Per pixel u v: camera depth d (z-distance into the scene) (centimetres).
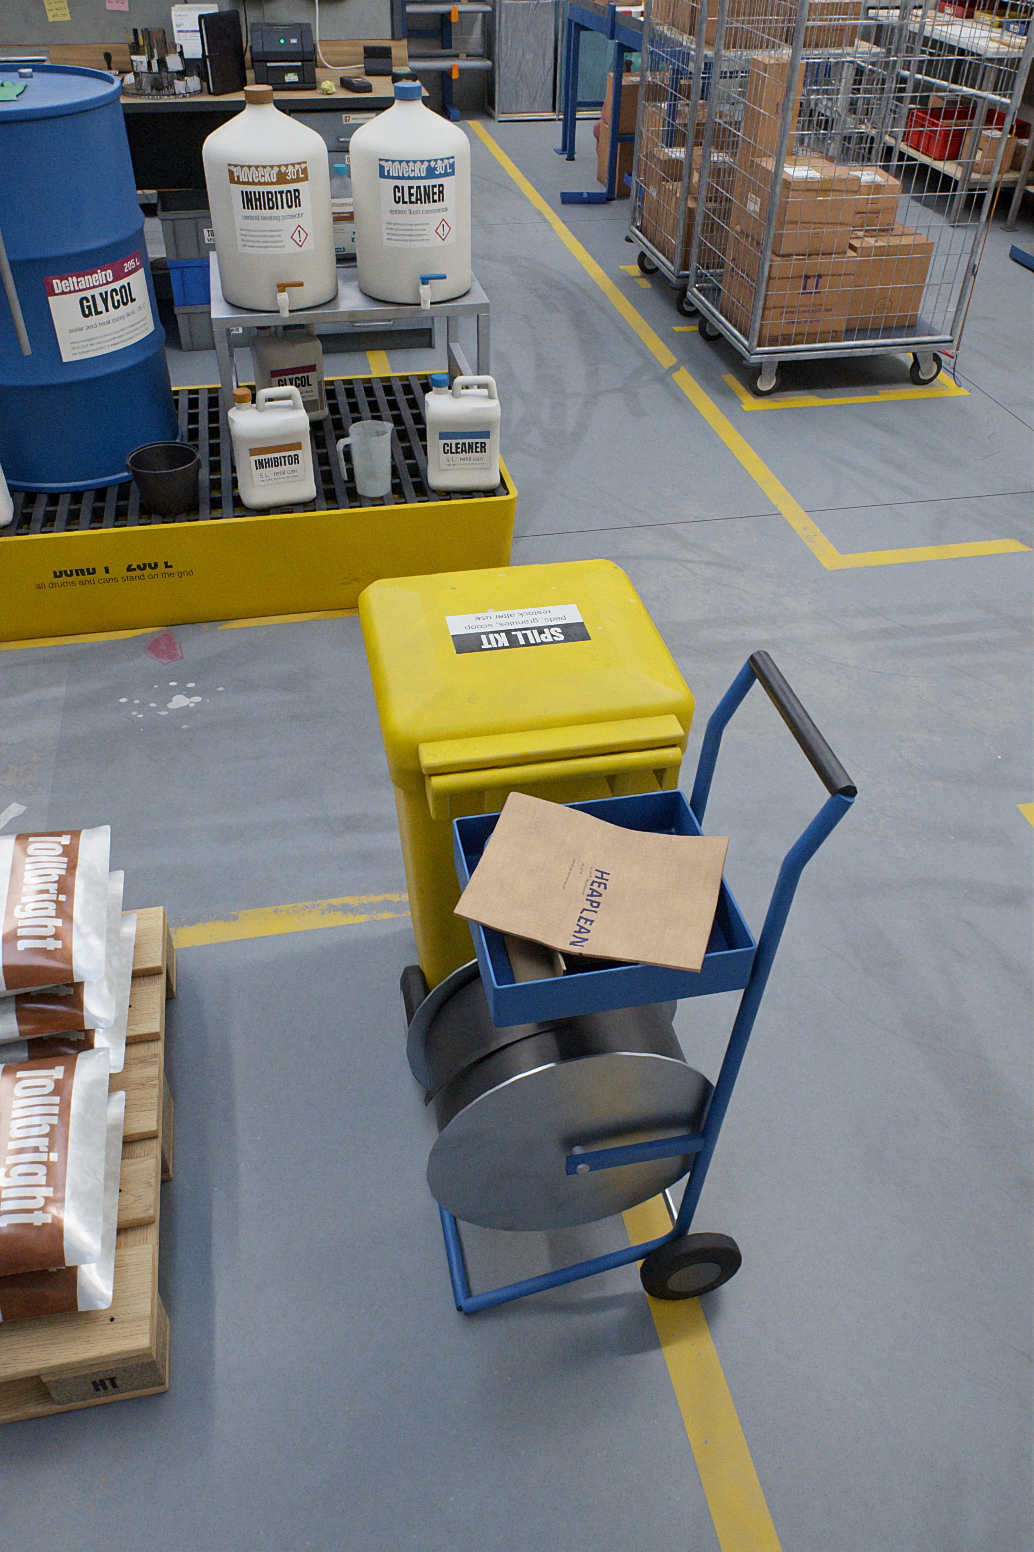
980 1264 176.6
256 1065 202.2
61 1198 149.1
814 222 394.9
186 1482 152.3
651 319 493.2
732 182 467.6
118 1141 168.8
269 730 274.1
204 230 431.1
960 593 326.2
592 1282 173.6
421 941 186.3
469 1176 150.4
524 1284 168.7
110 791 256.7
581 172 683.3
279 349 319.8
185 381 434.3
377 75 429.2
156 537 288.6
